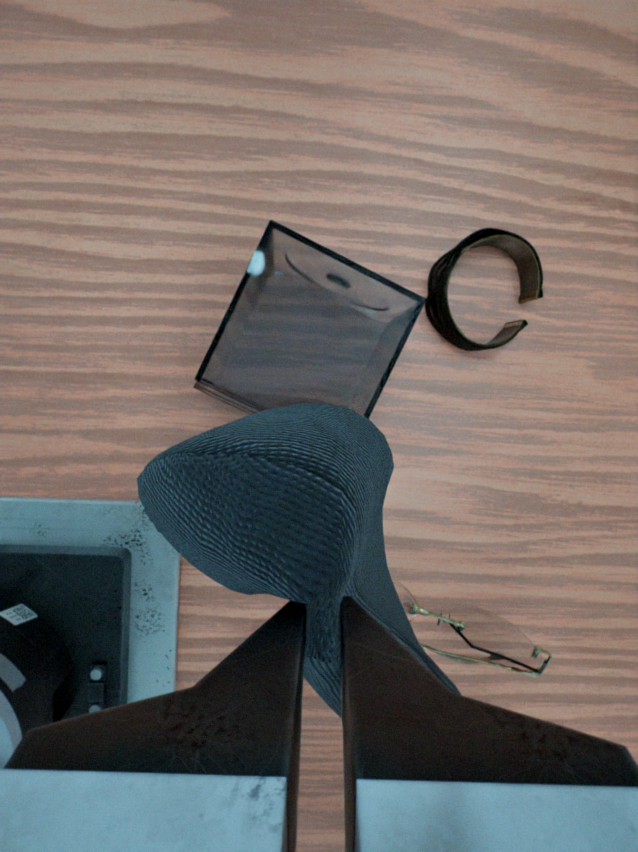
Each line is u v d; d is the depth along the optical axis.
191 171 0.306
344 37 0.307
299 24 0.305
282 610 0.120
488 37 0.312
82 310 0.306
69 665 0.288
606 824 0.062
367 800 0.065
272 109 0.307
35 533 0.302
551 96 0.316
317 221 0.311
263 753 0.074
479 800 0.065
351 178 0.311
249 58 0.304
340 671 0.131
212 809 0.064
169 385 0.311
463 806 0.064
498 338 0.313
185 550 0.156
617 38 0.316
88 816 0.063
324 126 0.309
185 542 0.148
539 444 0.327
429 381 0.320
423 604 0.327
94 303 0.306
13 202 0.301
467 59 0.312
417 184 0.314
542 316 0.322
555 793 0.066
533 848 0.060
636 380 0.328
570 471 0.329
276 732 0.077
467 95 0.313
